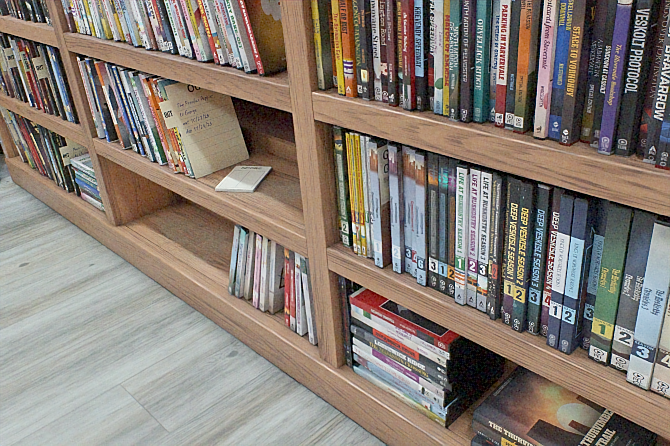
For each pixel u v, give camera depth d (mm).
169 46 1091
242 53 931
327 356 1065
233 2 908
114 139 1440
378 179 820
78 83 1418
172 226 1566
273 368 1201
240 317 1234
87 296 1472
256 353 1244
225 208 1132
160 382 1191
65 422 1118
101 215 1651
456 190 737
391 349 949
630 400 651
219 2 937
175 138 1206
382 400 986
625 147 571
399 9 697
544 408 852
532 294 713
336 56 788
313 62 823
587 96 591
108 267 1583
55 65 1525
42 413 1143
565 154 598
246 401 1129
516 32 610
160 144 1278
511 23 610
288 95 873
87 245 1694
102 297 1464
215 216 1591
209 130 1230
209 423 1089
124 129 1378
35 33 1482
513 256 707
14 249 1705
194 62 1033
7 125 2003
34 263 1629
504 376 1014
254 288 1199
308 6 791
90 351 1290
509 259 713
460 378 902
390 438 998
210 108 1229
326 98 817
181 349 1273
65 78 1526
